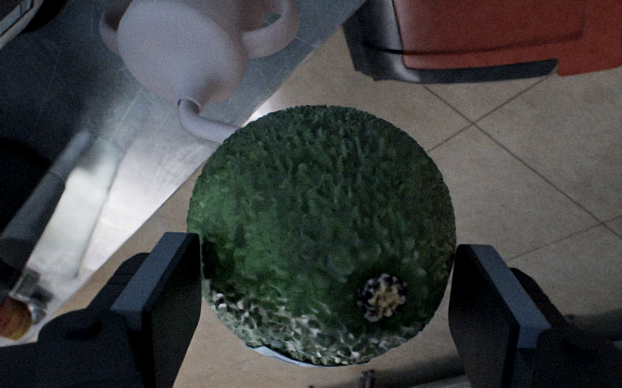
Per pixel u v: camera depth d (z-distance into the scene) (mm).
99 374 72
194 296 122
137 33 308
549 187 1731
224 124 292
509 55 783
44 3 381
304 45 408
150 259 108
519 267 2116
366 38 873
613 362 79
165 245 114
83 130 535
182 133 512
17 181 546
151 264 106
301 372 3495
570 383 74
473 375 109
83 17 424
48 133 549
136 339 89
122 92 483
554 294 2225
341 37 1422
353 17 853
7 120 544
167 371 102
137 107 495
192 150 530
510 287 102
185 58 312
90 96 494
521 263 2092
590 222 1830
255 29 341
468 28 770
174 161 549
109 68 462
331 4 376
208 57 311
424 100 1540
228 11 312
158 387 96
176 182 577
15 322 888
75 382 70
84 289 3050
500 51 781
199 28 299
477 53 792
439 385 2737
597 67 779
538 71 796
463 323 117
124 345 78
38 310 943
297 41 406
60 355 76
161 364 97
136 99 487
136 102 490
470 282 113
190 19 297
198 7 299
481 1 733
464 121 1575
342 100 1595
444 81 849
